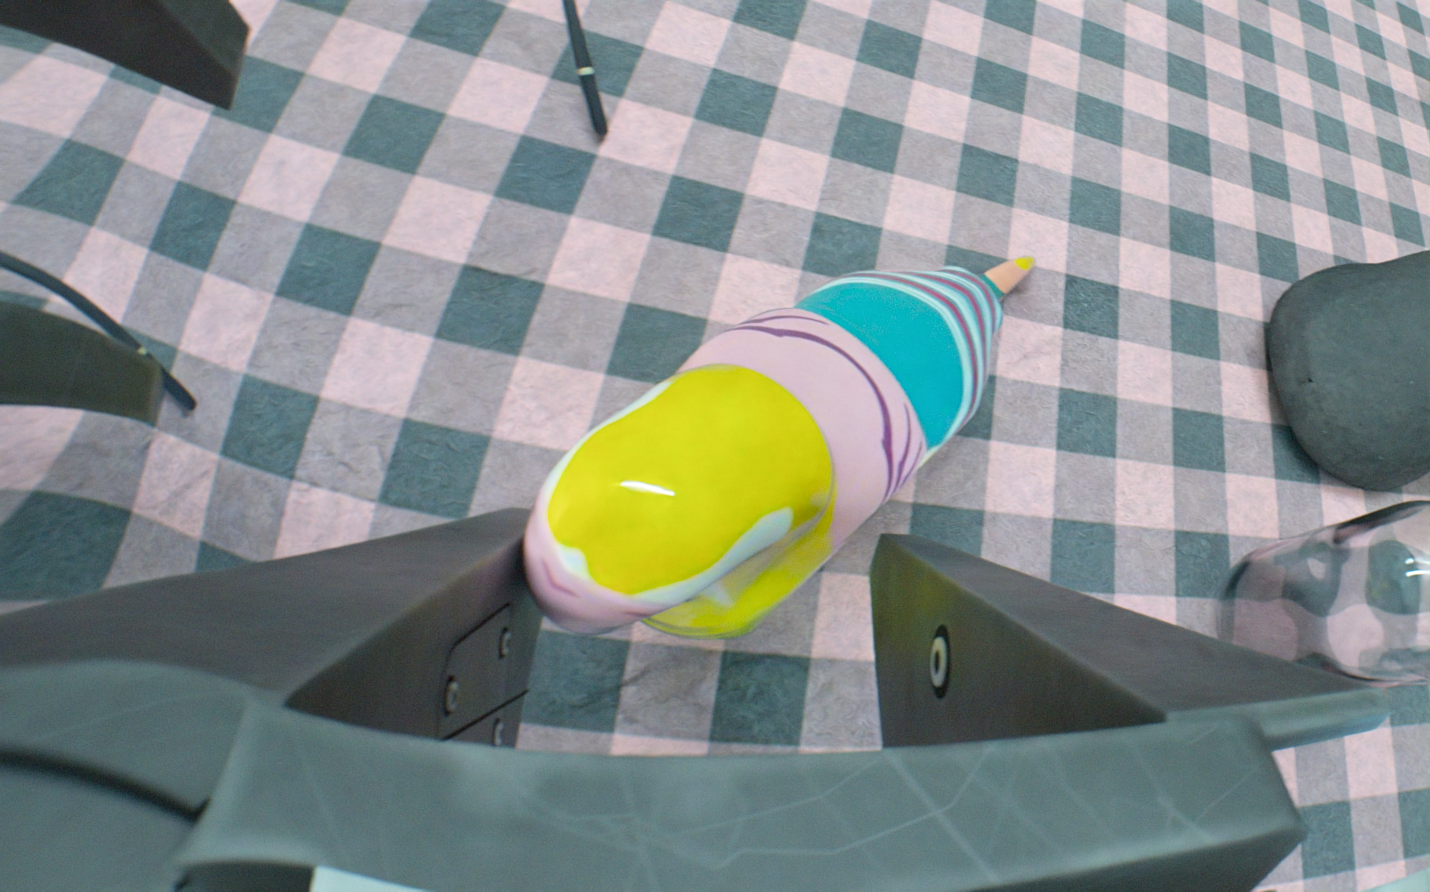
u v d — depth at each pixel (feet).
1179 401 0.785
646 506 0.267
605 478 0.265
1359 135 1.158
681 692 0.471
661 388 0.315
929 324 0.513
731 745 0.472
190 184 0.410
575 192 0.576
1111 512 0.693
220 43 0.210
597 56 0.632
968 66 0.841
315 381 0.425
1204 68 1.044
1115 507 0.698
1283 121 1.079
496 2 0.601
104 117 0.372
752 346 0.402
